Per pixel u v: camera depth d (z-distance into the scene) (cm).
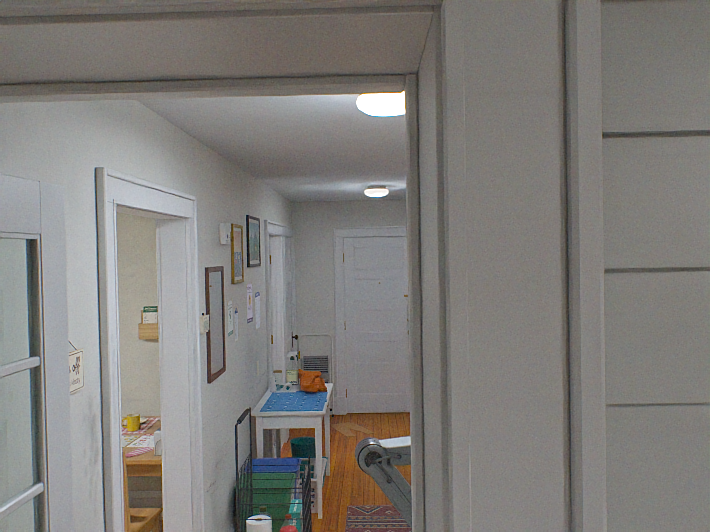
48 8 49.3
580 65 47.1
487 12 48.3
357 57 61.2
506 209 48.6
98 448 214.1
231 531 404.9
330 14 50.4
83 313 204.9
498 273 48.7
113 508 218.1
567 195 48.7
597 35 47.0
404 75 67.2
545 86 48.4
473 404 48.9
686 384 50.4
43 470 151.5
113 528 218.1
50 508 153.2
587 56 47.1
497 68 48.4
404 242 764.2
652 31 50.6
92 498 208.8
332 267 766.7
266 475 425.0
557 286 48.6
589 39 47.0
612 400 50.5
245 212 476.8
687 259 50.2
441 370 50.8
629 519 50.8
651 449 51.1
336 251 764.4
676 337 50.7
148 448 381.7
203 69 64.2
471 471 49.1
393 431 691.6
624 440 51.2
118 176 227.7
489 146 48.5
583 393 47.5
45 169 182.5
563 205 48.5
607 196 50.7
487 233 48.7
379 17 50.9
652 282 51.1
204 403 350.2
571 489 49.1
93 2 48.6
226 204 413.6
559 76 48.3
